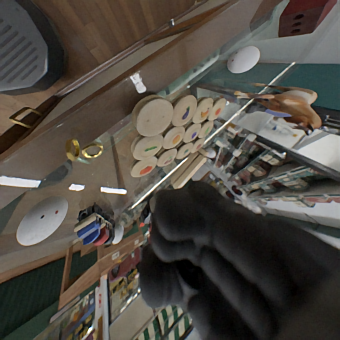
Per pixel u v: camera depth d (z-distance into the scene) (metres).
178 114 0.155
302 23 0.186
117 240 0.295
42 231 0.102
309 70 0.759
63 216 0.120
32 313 1.637
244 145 1.665
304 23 0.184
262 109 0.399
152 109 0.121
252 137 0.334
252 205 3.385
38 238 0.100
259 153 1.841
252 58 0.144
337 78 0.643
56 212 0.113
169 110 0.136
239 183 2.857
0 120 0.680
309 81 0.704
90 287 2.328
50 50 0.487
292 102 0.196
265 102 0.243
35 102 0.723
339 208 1.314
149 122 0.130
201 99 0.188
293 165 1.267
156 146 0.171
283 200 1.981
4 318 1.456
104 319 3.096
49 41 0.479
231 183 3.961
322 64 0.748
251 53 0.143
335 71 0.677
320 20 0.178
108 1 0.654
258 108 0.403
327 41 0.689
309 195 1.191
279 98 0.208
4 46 0.411
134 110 0.122
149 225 0.331
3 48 0.412
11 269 1.573
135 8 0.740
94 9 0.641
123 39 0.799
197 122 0.207
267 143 0.967
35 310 1.673
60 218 0.116
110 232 0.239
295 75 0.779
